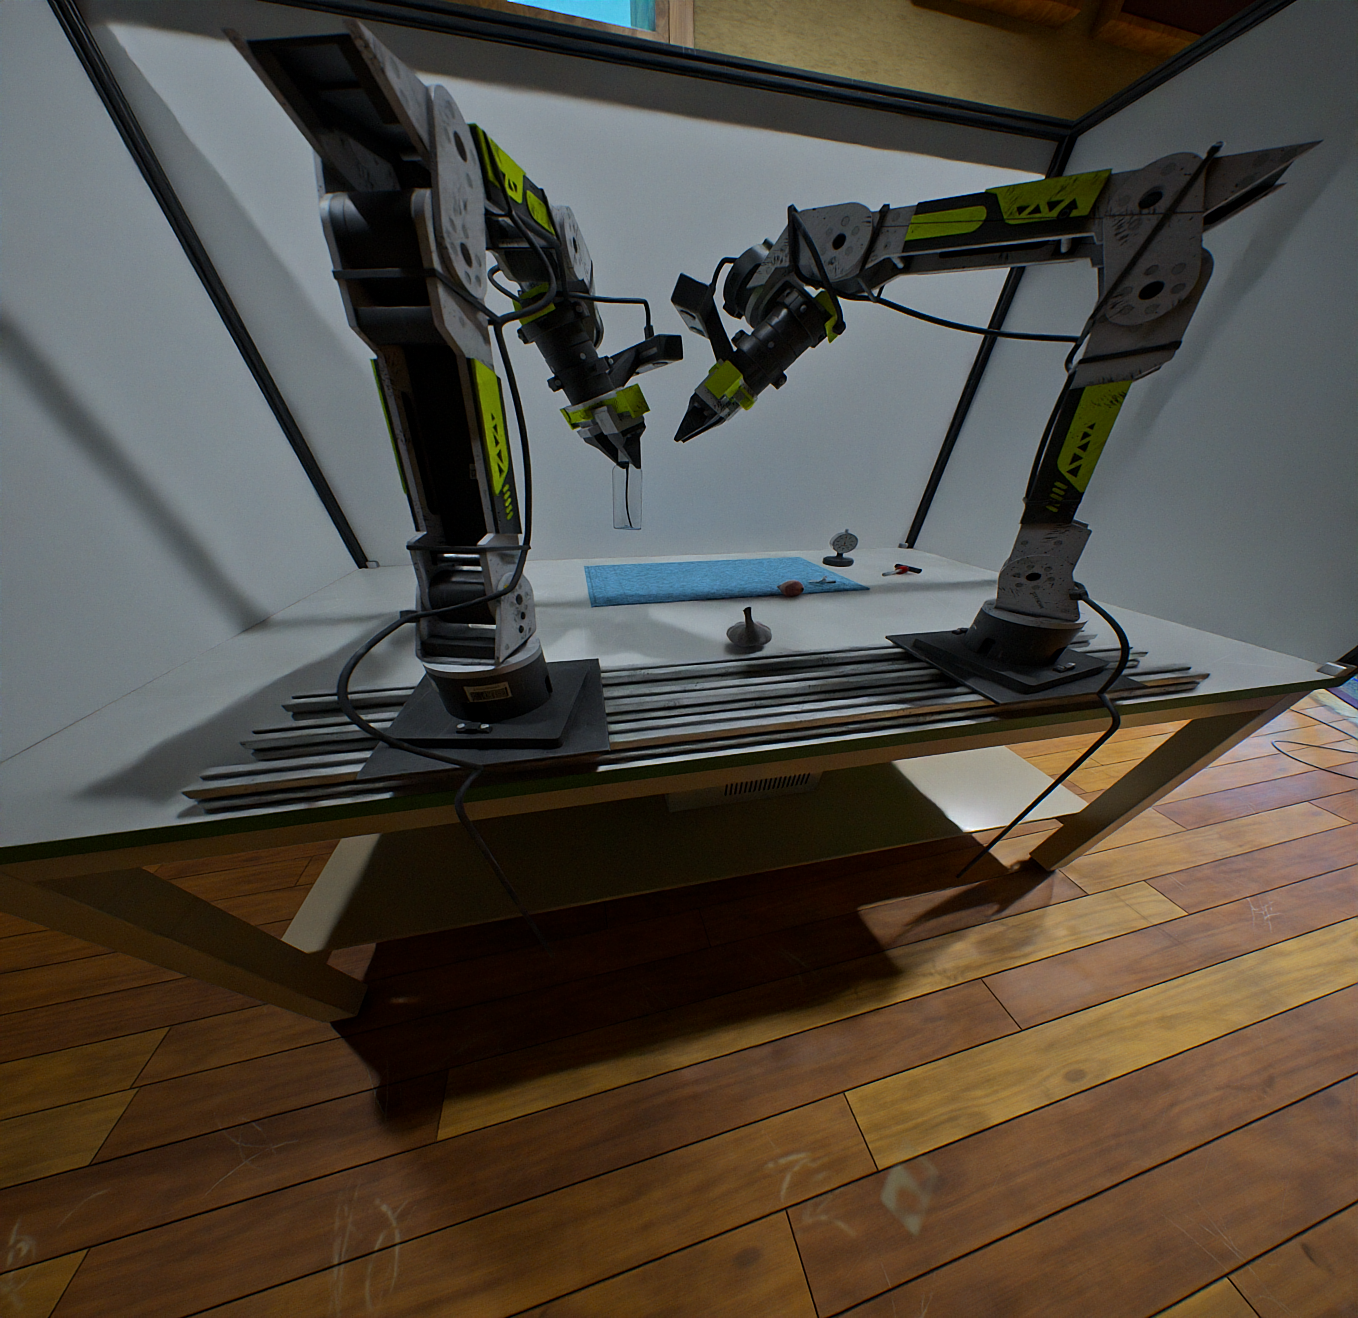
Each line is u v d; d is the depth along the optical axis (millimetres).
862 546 1219
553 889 679
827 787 892
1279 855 975
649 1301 456
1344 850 989
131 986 718
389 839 763
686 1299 457
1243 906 863
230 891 874
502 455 298
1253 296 573
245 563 654
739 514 1082
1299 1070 633
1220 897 881
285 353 729
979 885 901
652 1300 456
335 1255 480
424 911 644
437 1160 545
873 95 655
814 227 367
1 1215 503
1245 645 616
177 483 562
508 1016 685
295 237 648
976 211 313
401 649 579
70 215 480
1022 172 760
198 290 640
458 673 317
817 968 755
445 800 347
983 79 1129
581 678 423
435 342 250
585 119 628
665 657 563
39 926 807
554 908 653
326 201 219
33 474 414
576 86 608
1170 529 687
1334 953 783
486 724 340
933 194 757
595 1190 524
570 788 370
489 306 740
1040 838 1013
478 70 584
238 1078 615
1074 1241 493
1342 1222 507
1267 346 567
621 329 795
